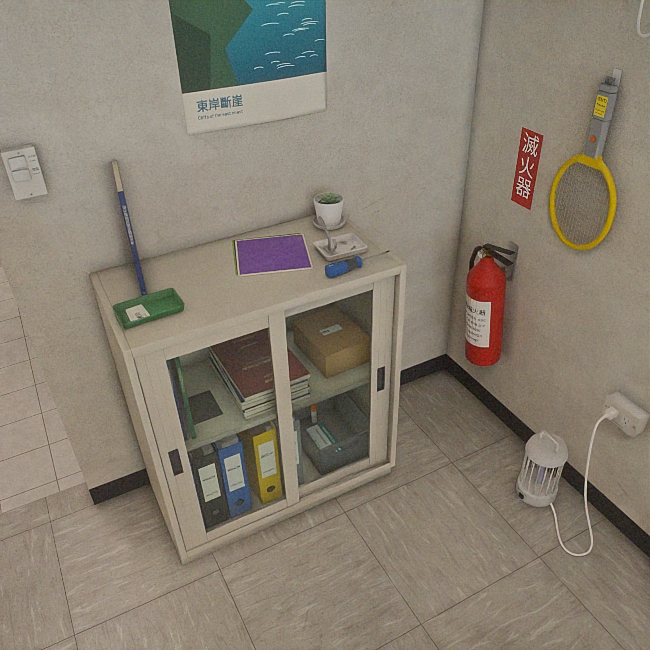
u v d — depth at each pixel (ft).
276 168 5.972
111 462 6.882
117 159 5.217
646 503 6.152
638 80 4.877
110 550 6.588
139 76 4.959
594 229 5.730
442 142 6.758
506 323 7.313
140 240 5.693
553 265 6.343
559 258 6.238
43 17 4.437
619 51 4.947
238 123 5.535
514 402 7.631
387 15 5.690
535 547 6.476
